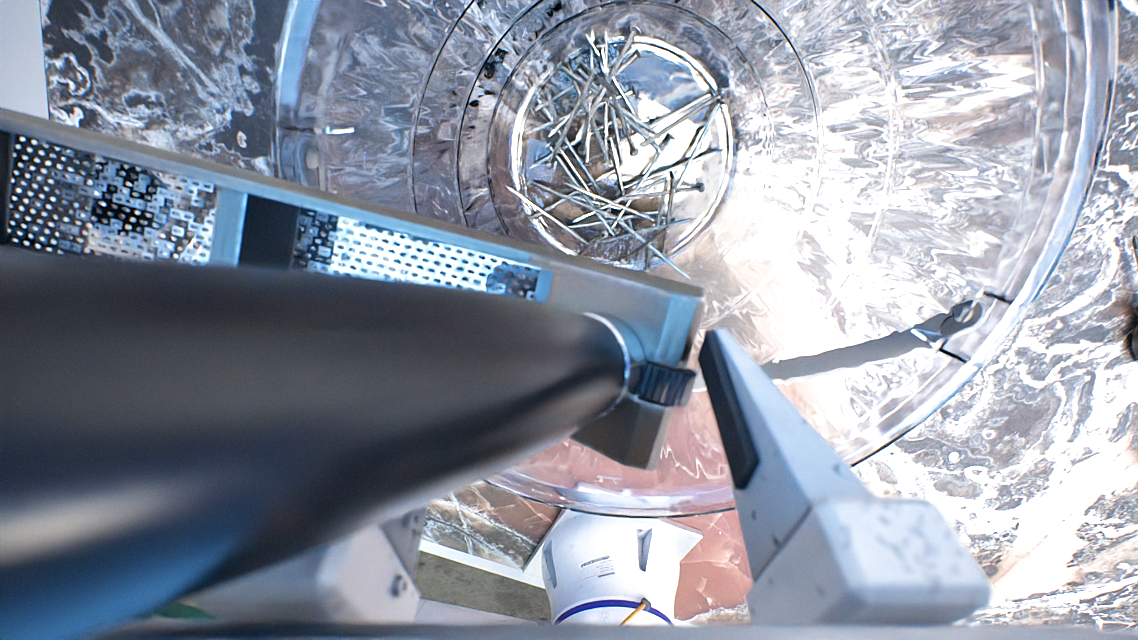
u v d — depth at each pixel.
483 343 0.051
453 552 0.690
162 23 0.370
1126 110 0.382
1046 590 0.692
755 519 0.074
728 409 0.081
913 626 0.051
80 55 0.383
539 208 0.409
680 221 0.403
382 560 0.059
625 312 0.100
